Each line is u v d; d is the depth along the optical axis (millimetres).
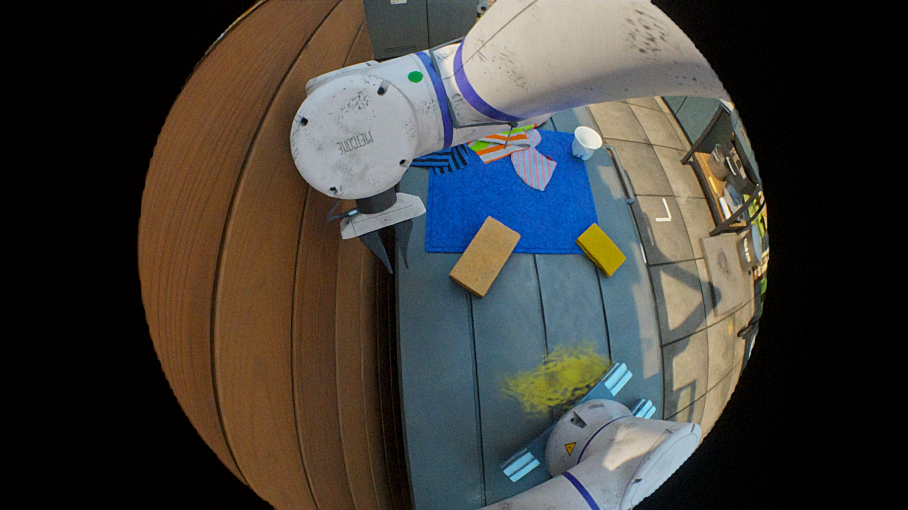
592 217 653
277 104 274
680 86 62
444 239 632
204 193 166
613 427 323
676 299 1196
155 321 90
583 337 555
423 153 249
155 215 101
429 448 474
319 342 379
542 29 86
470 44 150
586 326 563
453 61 189
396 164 211
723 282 1175
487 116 209
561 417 456
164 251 115
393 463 651
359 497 358
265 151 262
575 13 65
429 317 575
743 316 1109
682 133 1678
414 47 1599
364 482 409
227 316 191
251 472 135
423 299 588
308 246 377
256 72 213
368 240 435
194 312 146
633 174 1479
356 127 184
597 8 56
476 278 555
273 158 281
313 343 359
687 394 991
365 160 200
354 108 175
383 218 416
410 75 197
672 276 1243
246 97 207
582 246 614
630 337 549
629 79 79
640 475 176
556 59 95
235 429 151
